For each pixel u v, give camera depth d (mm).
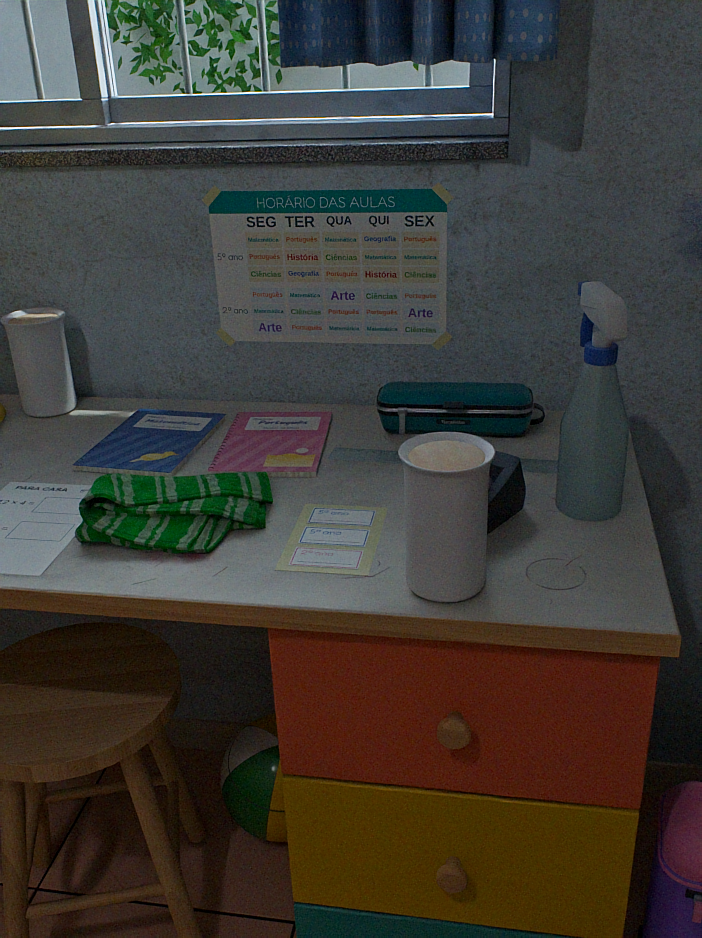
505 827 995
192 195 1302
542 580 924
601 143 1181
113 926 1421
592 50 1136
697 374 1289
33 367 1335
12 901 1234
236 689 1692
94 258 1370
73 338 1434
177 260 1349
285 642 936
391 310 1325
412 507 864
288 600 909
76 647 1322
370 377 1377
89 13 1275
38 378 1343
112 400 1432
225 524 1032
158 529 1016
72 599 939
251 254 1324
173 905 1280
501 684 912
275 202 1285
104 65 1331
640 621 855
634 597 891
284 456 1197
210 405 1397
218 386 1427
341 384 1390
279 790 1448
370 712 957
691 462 1348
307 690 959
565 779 951
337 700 958
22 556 1005
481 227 1253
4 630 1727
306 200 1277
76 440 1294
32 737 1154
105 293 1391
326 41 1019
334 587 927
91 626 1368
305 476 1158
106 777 1707
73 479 1179
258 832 1479
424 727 953
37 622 1704
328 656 934
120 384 1455
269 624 909
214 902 1452
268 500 1075
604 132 1174
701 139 1158
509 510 1031
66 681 1252
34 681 1255
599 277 1255
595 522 1027
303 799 1029
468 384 1257
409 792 997
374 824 1027
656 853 1123
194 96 1328
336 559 974
